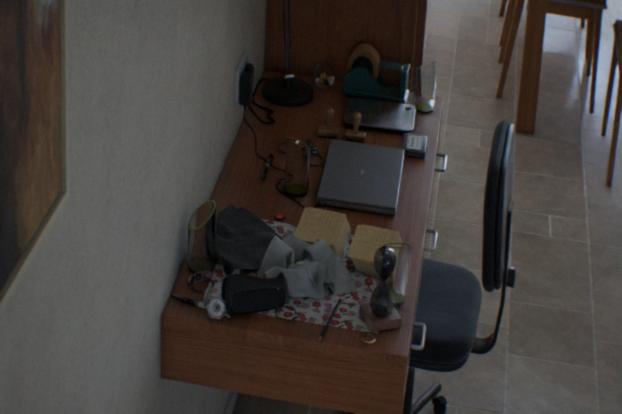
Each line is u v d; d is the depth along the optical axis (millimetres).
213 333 3271
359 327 3295
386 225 3713
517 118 6339
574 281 5303
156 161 3079
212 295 3361
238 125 4123
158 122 3061
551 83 6874
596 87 6882
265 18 4442
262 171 3915
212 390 4103
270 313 3315
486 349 4113
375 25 4392
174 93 3197
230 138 4007
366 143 4112
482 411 4568
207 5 3481
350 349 3227
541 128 6426
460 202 5762
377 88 4343
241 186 3832
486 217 3796
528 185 5938
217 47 3671
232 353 3281
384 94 4352
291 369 3270
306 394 3286
